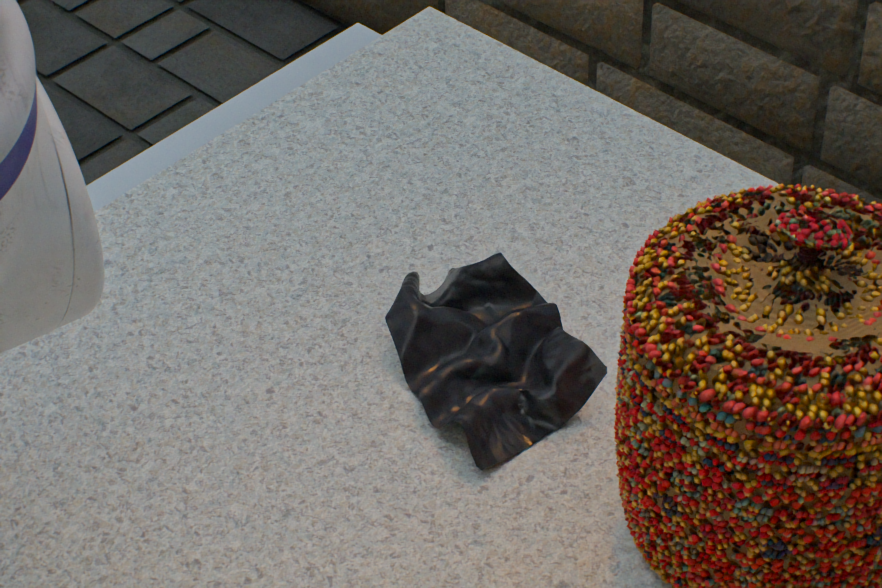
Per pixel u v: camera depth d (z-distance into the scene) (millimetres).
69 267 862
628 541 991
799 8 2025
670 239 911
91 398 1086
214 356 1111
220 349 1116
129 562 989
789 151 2155
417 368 1087
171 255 1185
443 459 1041
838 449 836
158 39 2671
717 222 913
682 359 853
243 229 1203
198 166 1256
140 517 1014
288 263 1175
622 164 1245
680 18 2169
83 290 880
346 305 1143
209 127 1295
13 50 776
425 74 1332
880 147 2044
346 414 1070
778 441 836
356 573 979
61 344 1123
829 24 2005
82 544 1000
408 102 1306
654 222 1197
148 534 1004
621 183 1229
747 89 2144
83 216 855
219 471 1039
